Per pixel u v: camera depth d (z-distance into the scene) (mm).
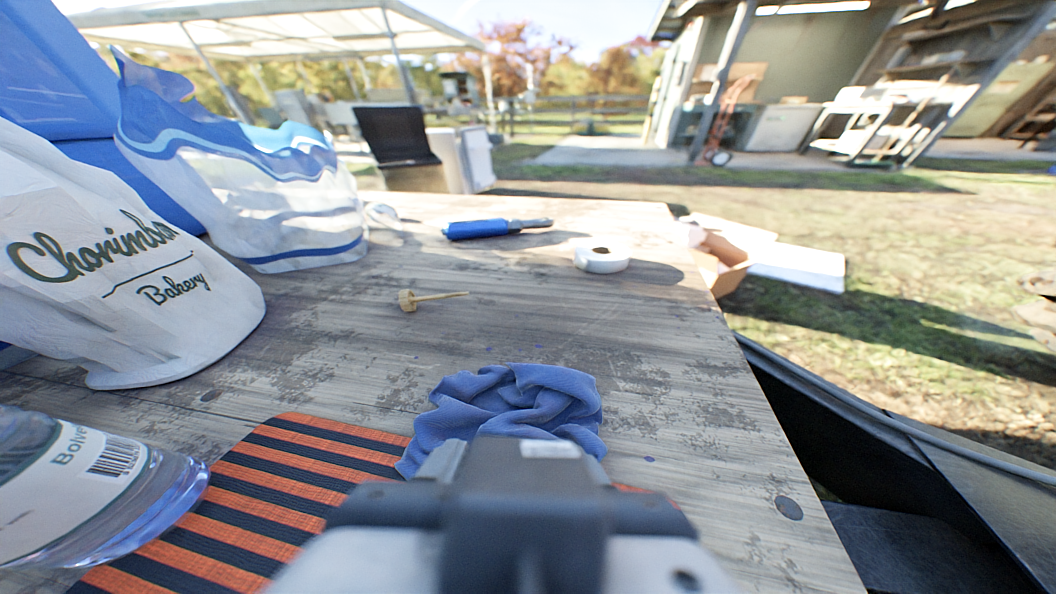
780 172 3506
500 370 256
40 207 195
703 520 179
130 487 153
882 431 299
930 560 255
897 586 241
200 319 288
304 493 192
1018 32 2768
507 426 208
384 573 56
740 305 1193
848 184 2977
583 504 56
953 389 836
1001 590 238
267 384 271
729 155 3824
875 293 1252
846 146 3955
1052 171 3306
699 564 64
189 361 276
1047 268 1440
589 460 125
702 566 63
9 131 218
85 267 216
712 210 2275
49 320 214
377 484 87
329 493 192
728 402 250
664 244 537
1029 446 694
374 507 76
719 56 4638
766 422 234
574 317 353
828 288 1272
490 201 797
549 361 292
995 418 756
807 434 357
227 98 4576
